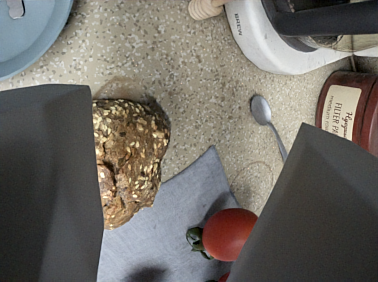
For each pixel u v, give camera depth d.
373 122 0.235
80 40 0.158
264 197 0.307
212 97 0.225
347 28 0.098
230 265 0.317
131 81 0.185
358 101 0.254
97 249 0.077
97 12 0.158
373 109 0.233
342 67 0.326
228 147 0.251
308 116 0.308
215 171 0.250
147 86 0.193
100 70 0.172
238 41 0.208
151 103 0.199
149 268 0.247
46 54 0.150
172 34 0.190
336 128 0.286
